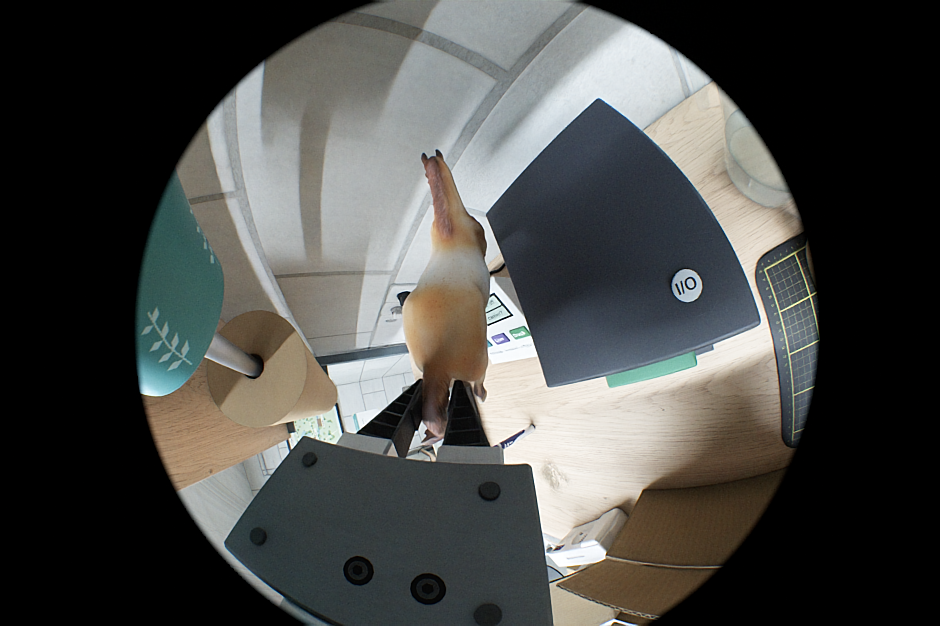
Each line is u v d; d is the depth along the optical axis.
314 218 0.214
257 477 1.049
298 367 0.206
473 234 0.141
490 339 0.436
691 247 0.084
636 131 0.087
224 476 0.679
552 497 0.374
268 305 0.331
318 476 0.051
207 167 0.066
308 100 0.083
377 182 0.206
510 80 0.121
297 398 0.194
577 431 0.329
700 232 0.077
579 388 0.325
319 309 0.438
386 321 0.639
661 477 0.200
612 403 0.277
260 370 0.179
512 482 0.055
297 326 0.473
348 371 1.299
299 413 0.235
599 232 0.134
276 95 0.060
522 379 0.432
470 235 0.138
